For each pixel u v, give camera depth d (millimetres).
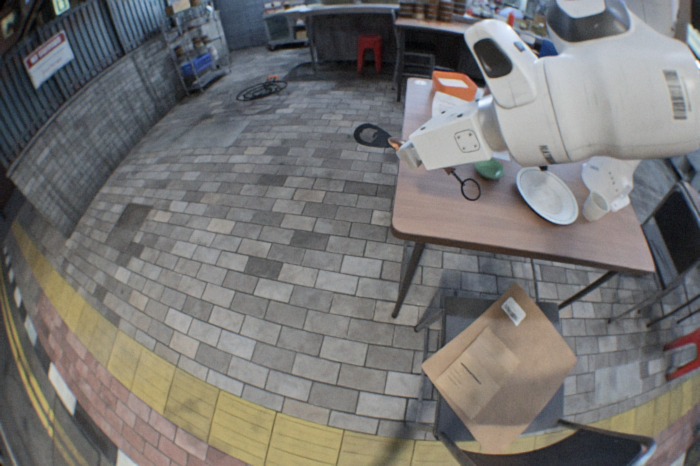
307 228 1388
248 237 1371
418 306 1121
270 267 1259
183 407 836
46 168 1039
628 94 69
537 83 121
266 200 1522
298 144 1834
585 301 1038
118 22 1248
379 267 1239
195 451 718
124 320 1063
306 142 1847
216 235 1389
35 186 935
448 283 1172
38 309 997
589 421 665
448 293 1144
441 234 442
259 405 884
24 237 1601
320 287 1190
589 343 901
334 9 1956
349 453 769
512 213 464
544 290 1106
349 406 887
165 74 2312
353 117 2024
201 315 1111
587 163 529
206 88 2910
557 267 1175
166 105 2535
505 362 536
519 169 540
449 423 473
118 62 1505
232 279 1224
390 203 1466
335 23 2350
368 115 2038
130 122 2039
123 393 814
